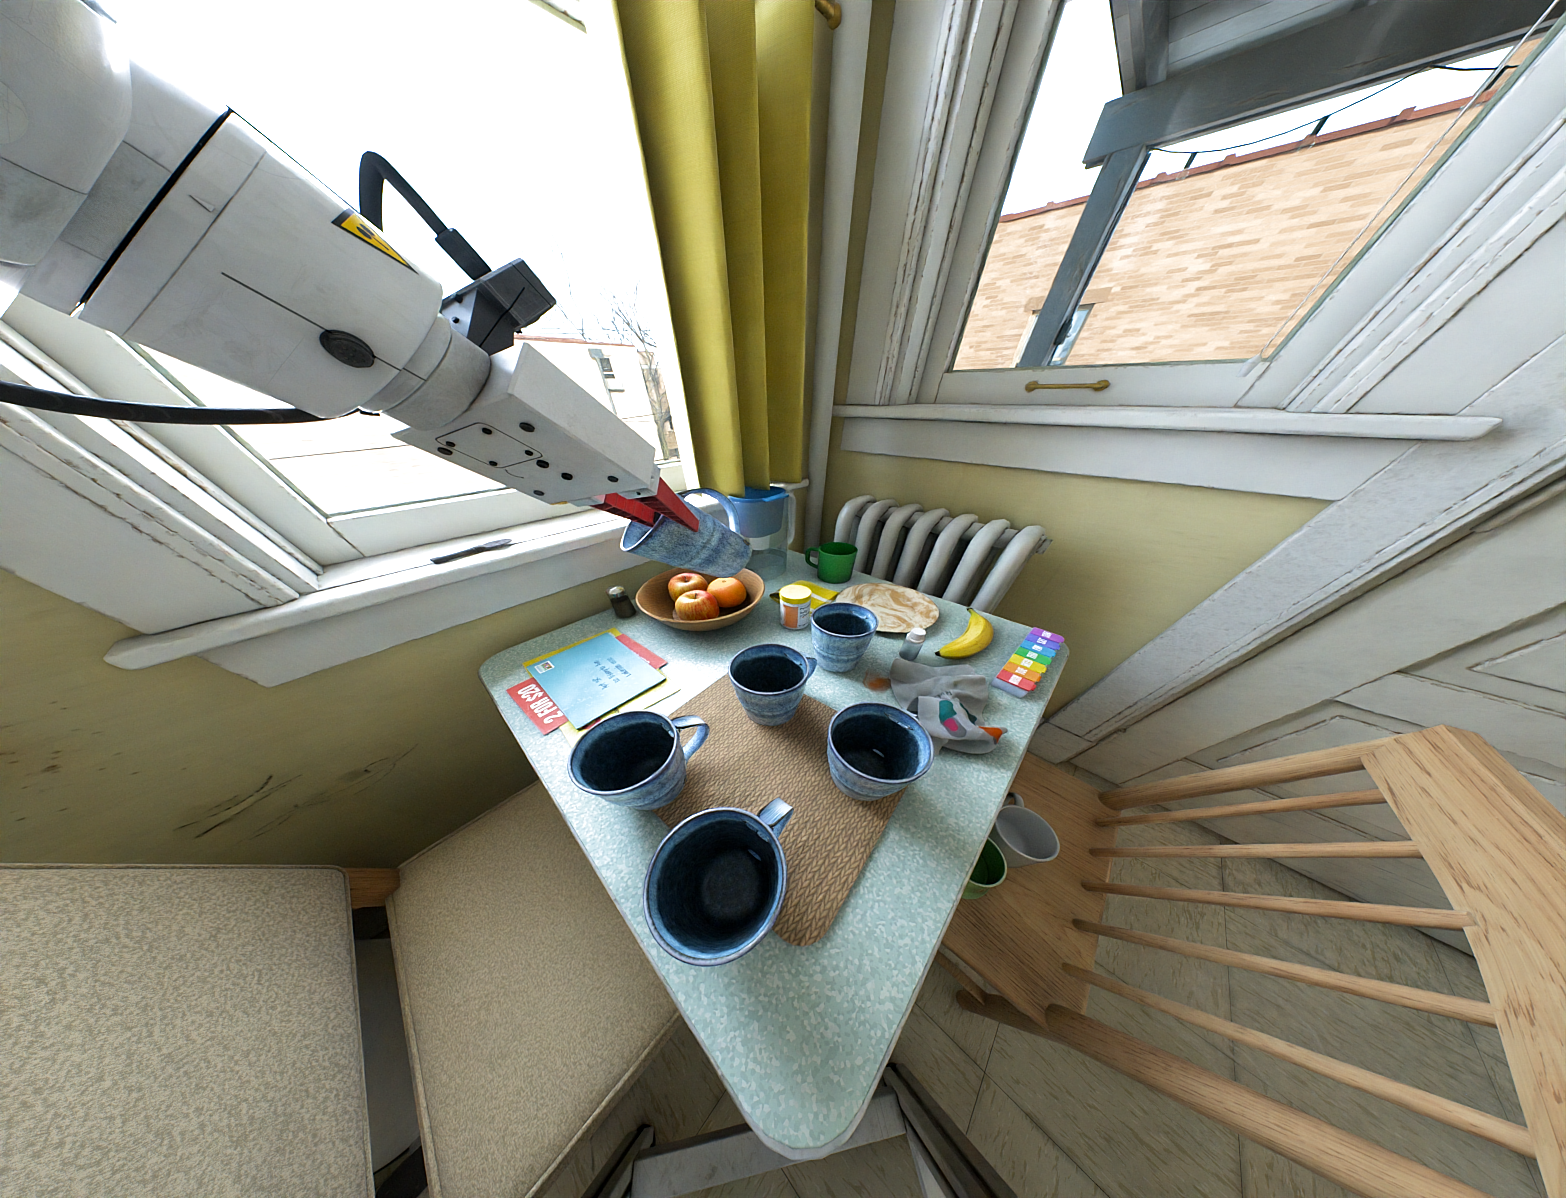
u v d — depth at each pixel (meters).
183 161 0.084
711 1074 0.584
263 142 0.094
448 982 0.404
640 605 0.576
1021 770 0.642
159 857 0.449
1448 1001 0.221
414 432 0.172
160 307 0.092
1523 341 0.347
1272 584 0.552
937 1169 0.381
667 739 0.363
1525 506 0.398
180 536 0.326
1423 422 0.388
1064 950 0.438
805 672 0.392
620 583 0.721
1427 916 0.252
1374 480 0.443
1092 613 0.763
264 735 0.458
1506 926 0.226
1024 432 0.643
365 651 0.471
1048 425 0.616
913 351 0.720
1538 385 0.354
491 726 0.688
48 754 0.350
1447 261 0.356
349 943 0.381
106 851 0.414
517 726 0.447
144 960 0.266
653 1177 0.449
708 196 0.382
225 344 0.102
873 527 0.805
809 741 0.418
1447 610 0.477
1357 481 0.452
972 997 0.586
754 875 0.300
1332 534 0.487
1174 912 0.754
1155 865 0.828
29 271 0.061
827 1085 0.214
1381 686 0.556
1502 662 0.476
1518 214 0.320
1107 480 0.621
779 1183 0.503
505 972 0.411
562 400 0.166
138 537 0.312
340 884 0.418
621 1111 0.555
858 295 0.701
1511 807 0.252
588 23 0.331
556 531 0.586
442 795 0.693
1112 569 0.692
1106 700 0.837
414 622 0.493
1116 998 0.650
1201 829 0.893
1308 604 0.538
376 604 0.432
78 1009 0.232
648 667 0.530
